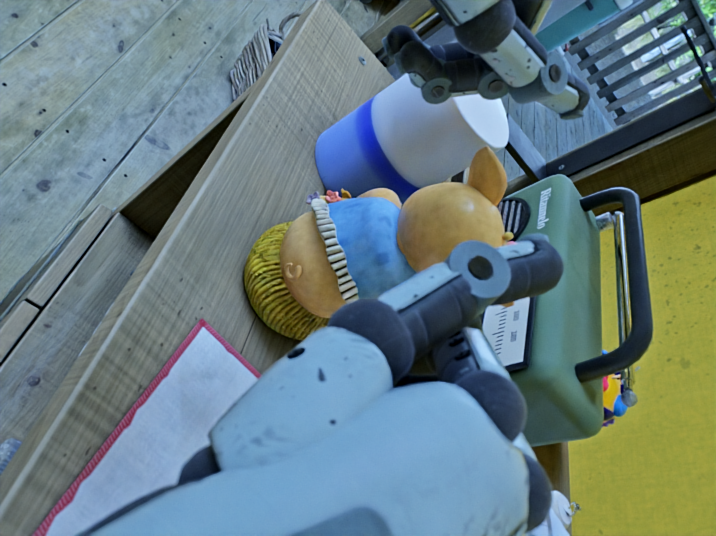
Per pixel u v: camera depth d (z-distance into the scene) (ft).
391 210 0.882
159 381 0.827
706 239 2.123
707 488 1.618
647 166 2.201
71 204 3.556
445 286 0.376
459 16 0.548
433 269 0.389
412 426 0.294
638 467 1.786
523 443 0.368
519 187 2.575
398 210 0.897
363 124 1.198
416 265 0.849
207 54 4.970
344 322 0.349
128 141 4.030
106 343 0.796
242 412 0.299
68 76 3.864
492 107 1.168
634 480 1.770
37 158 3.502
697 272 2.062
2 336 1.843
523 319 1.030
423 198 0.835
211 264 0.974
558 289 1.067
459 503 0.283
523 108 10.898
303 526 0.254
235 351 0.942
